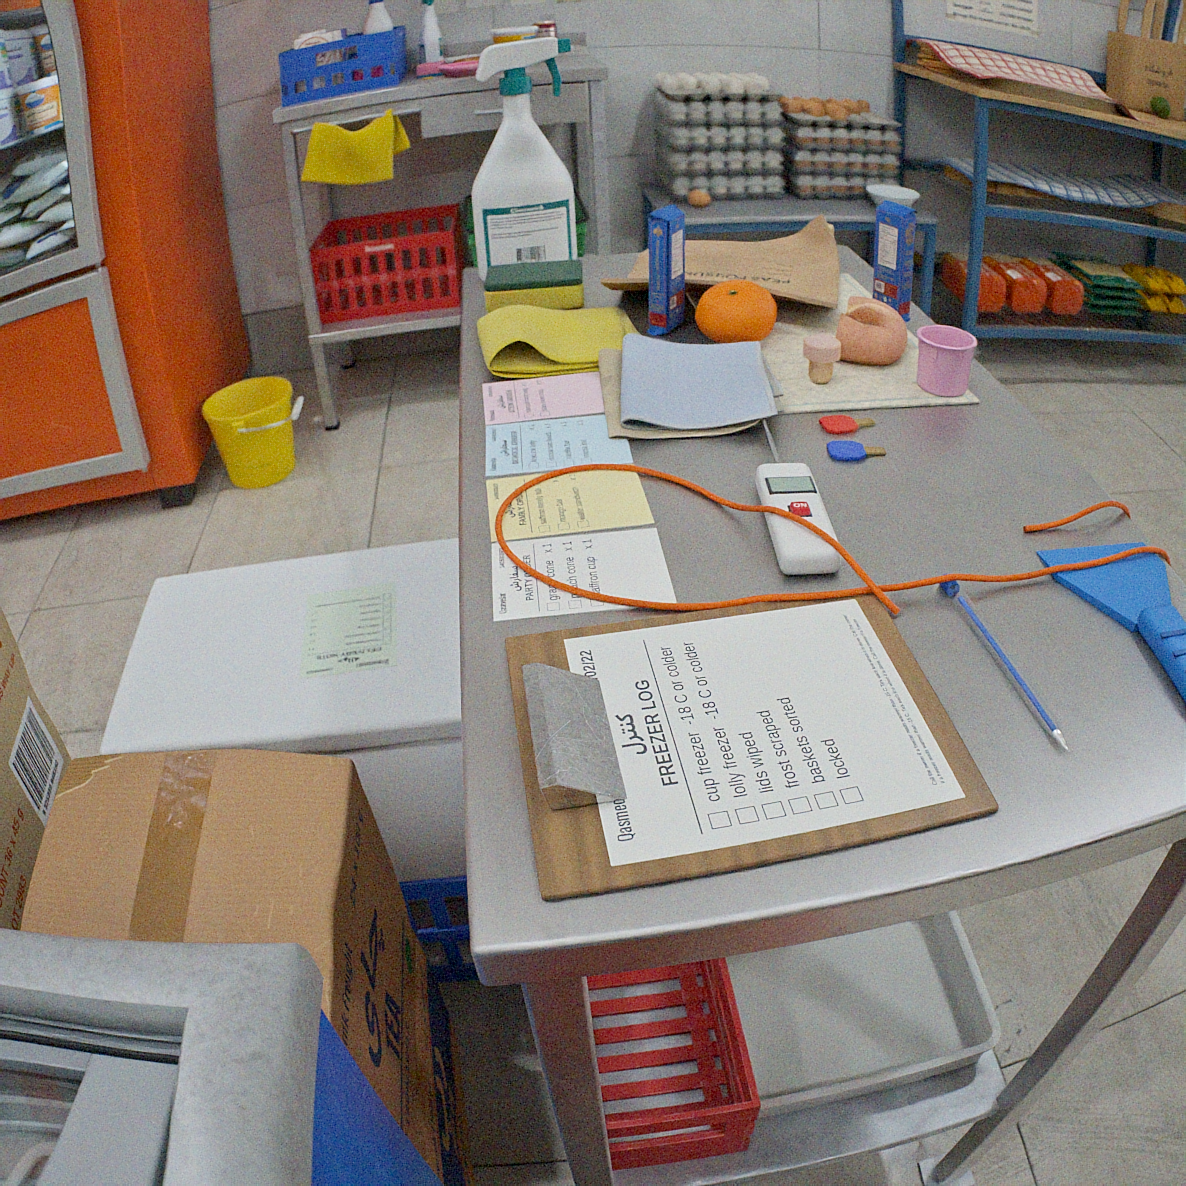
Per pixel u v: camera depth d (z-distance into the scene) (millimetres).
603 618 524
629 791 420
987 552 558
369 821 755
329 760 725
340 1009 564
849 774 420
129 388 1866
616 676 480
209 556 1936
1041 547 561
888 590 523
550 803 409
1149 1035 954
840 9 2211
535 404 735
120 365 1811
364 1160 330
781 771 424
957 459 649
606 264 1014
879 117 2306
